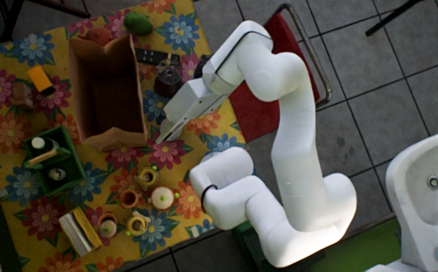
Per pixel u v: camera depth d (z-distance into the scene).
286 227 0.836
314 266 1.876
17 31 2.067
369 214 2.215
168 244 1.307
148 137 1.347
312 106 0.784
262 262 1.650
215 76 0.764
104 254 1.272
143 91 1.366
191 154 1.361
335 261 1.836
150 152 1.340
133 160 1.328
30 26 2.080
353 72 2.325
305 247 0.824
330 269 1.763
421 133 2.335
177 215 1.324
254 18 2.279
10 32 1.982
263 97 0.706
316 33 2.324
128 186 1.314
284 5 1.425
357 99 2.304
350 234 2.122
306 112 0.785
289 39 1.446
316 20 2.336
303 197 0.732
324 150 2.229
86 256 1.263
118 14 1.392
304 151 0.725
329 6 2.363
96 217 1.285
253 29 0.719
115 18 1.388
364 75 2.333
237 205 0.970
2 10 2.070
